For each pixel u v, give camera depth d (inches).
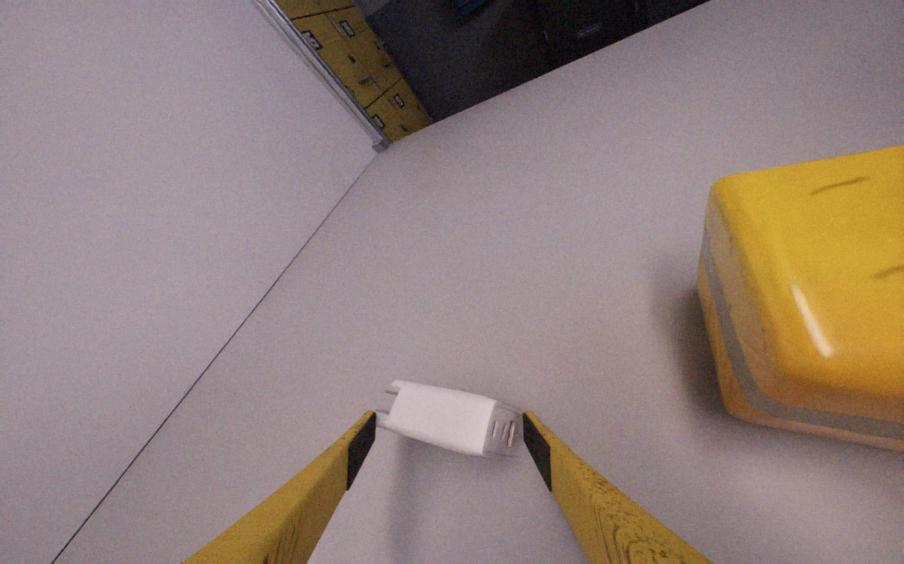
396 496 6.39
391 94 50.85
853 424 2.93
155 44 15.85
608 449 5.38
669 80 14.38
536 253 9.85
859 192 3.12
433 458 6.62
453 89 100.70
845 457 4.16
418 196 17.90
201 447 10.31
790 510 4.05
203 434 10.77
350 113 28.72
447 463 6.41
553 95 20.14
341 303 13.03
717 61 13.65
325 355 10.92
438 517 5.78
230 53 19.53
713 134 10.20
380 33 89.43
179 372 13.30
